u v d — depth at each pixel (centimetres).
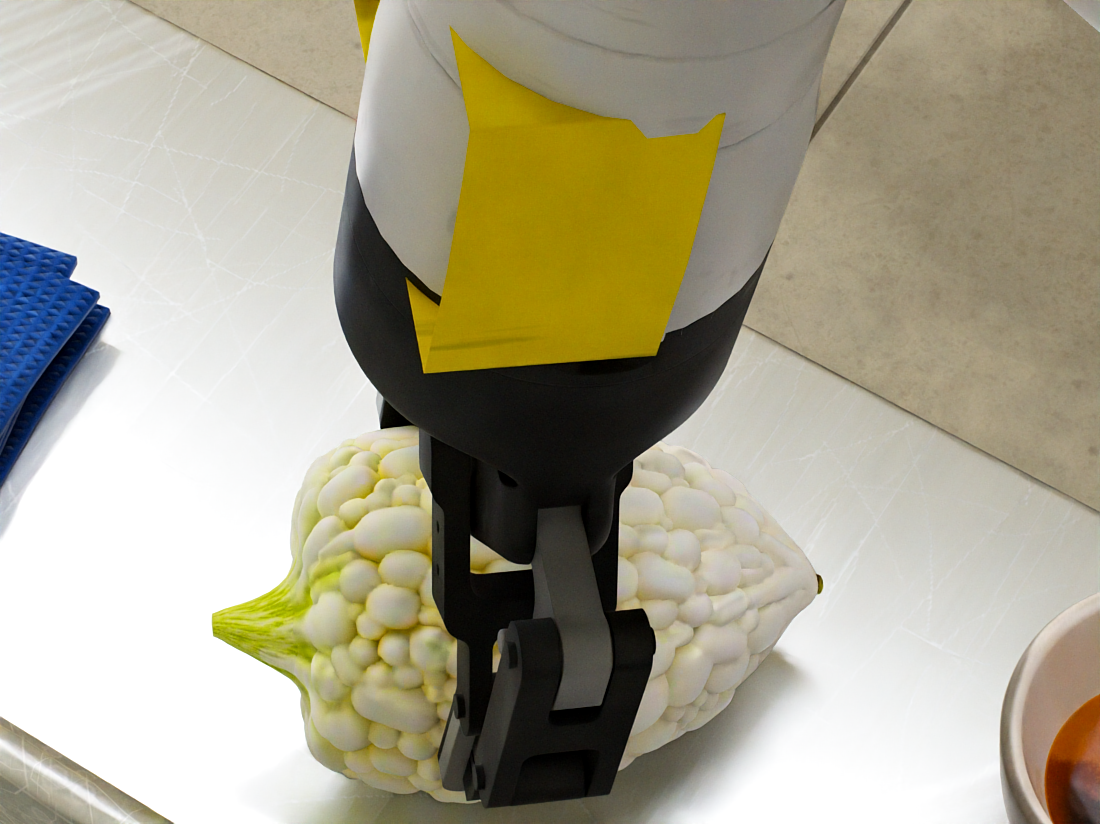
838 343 177.6
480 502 59.2
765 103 48.6
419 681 65.4
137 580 74.3
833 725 72.1
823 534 74.6
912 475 75.3
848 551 74.3
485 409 54.8
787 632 73.3
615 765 59.8
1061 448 173.9
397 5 50.2
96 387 77.0
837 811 71.0
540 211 48.9
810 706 72.3
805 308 178.8
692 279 51.8
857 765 71.6
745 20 46.1
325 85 187.4
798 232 181.4
